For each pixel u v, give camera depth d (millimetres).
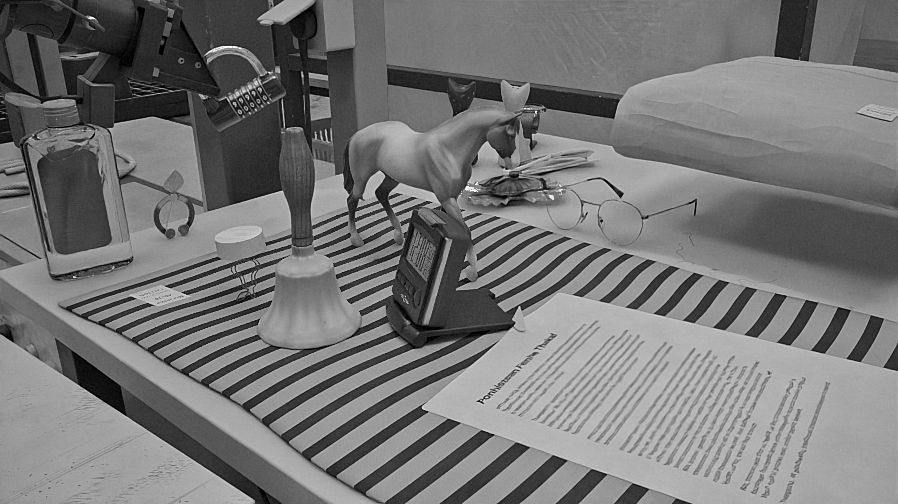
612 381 541
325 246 790
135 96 2232
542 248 772
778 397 519
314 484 451
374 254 769
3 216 1217
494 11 1639
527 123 1112
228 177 1090
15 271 752
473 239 802
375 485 443
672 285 685
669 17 1412
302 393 533
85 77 754
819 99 674
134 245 811
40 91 1574
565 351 581
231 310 658
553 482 444
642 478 445
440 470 454
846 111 647
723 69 810
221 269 738
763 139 672
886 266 726
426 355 581
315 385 543
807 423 491
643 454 465
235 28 1040
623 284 691
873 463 454
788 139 658
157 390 558
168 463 461
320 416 507
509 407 514
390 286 697
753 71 789
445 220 590
